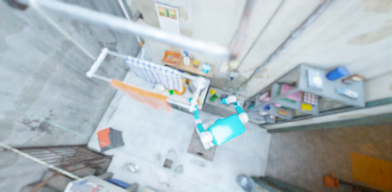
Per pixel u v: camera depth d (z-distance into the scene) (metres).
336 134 2.690
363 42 0.915
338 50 1.024
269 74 1.553
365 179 2.425
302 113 1.774
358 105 1.113
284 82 1.595
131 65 0.957
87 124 2.502
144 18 1.403
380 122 1.122
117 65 2.770
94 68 0.886
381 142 2.634
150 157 2.578
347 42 0.950
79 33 1.834
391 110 1.037
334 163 2.519
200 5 1.065
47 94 1.698
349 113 1.259
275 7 0.900
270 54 1.280
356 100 1.121
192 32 1.357
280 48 1.138
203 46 0.433
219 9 1.043
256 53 1.327
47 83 1.658
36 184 1.879
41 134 1.782
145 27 0.458
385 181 2.413
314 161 2.533
